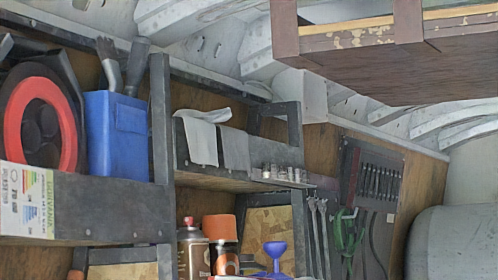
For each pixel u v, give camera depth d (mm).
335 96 2937
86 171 1759
